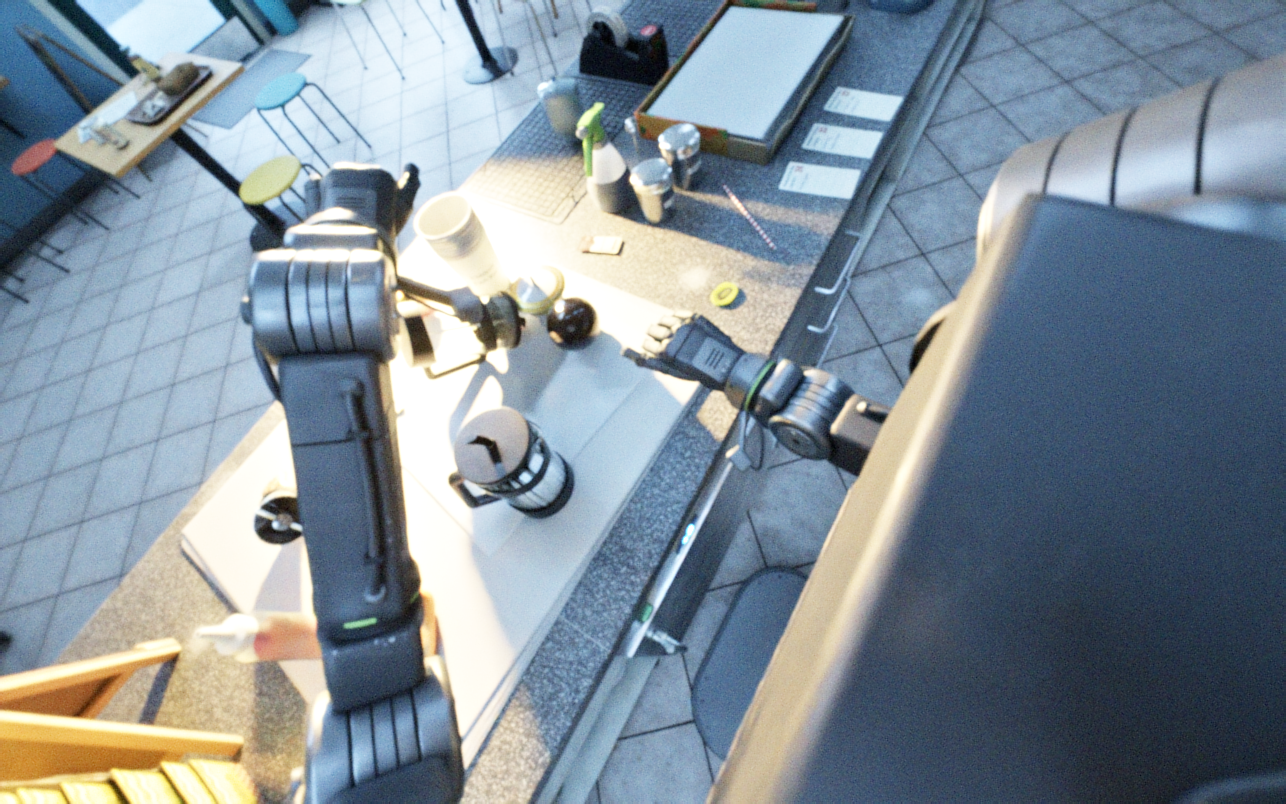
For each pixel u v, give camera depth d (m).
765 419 0.510
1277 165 0.131
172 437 2.257
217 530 0.872
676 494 0.726
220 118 3.627
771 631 1.169
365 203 0.367
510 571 0.722
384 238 0.341
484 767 0.624
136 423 2.355
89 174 3.308
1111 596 0.082
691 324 0.526
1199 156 0.146
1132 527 0.085
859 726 0.082
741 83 1.037
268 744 0.696
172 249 2.979
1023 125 1.976
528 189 1.089
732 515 1.110
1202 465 0.087
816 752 0.082
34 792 0.495
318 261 0.275
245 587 0.808
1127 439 0.091
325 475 0.286
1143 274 0.104
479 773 0.623
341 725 0.303
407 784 0.274
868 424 0.446
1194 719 0.073
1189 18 2.036
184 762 0.710
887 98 0.987
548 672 0.657
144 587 0.861
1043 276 0.109
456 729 0.319
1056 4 2.244
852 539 0.129
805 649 0.117
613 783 1.311
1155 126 0.157
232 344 2.454
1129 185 0.158
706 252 0.915
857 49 1.076
